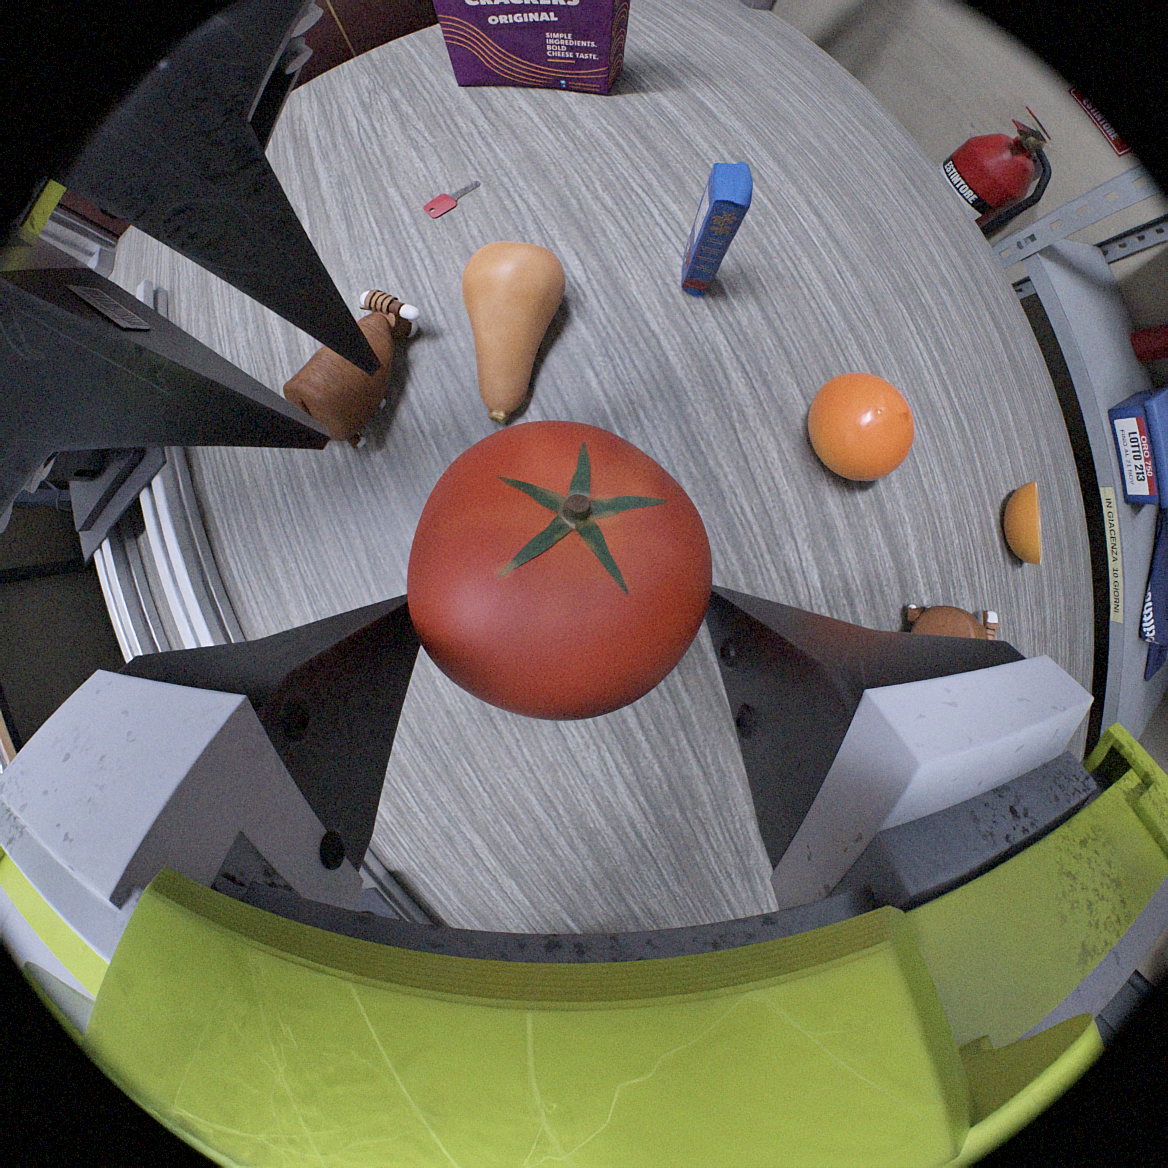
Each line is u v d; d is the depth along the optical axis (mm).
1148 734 332
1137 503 249
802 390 286
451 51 177
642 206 262
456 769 315
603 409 285
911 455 294
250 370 268
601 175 257
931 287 273
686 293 274
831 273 272
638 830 326
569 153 252
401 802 318
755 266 271
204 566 272
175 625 293
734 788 324
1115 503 278
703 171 257
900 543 303
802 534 299
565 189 258
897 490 297
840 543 301
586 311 275
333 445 281
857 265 271
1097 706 501
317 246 255
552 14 136
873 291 274
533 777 317
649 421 286
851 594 306
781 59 224
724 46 222
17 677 512
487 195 257
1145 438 206
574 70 206
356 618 72
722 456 291
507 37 163
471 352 276
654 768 319
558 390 282
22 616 586
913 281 272
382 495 287
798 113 242
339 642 58
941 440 292
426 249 262
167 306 248
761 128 247
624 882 334
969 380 285
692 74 234
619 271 271
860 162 252
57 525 813
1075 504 304
